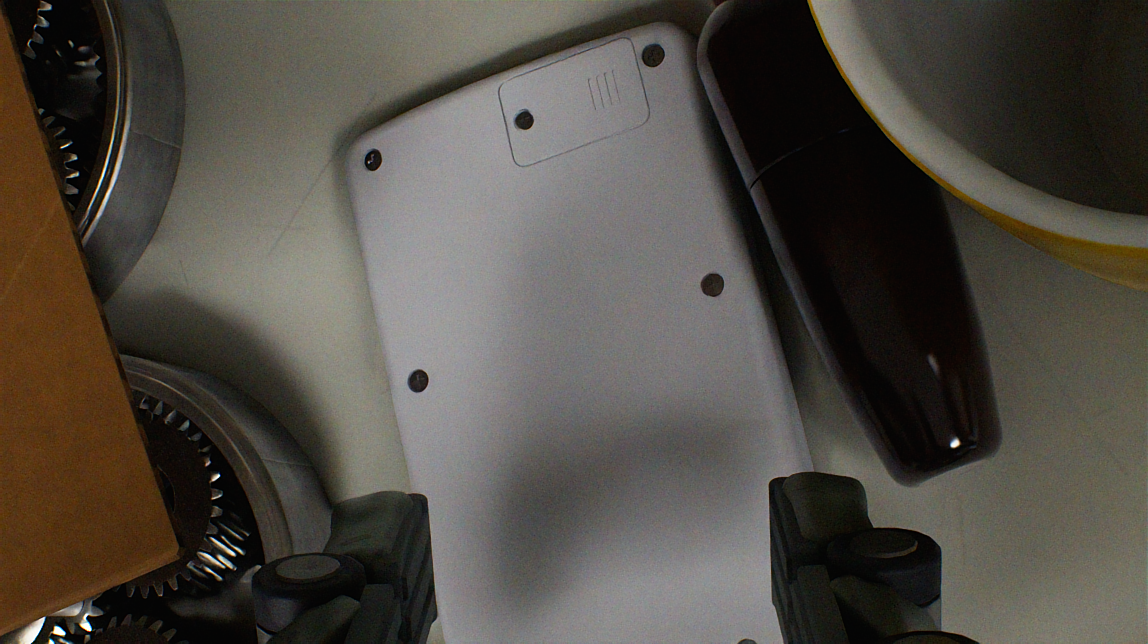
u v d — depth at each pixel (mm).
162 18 395
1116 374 320
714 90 326
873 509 333
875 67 230
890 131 228
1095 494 319
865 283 310
